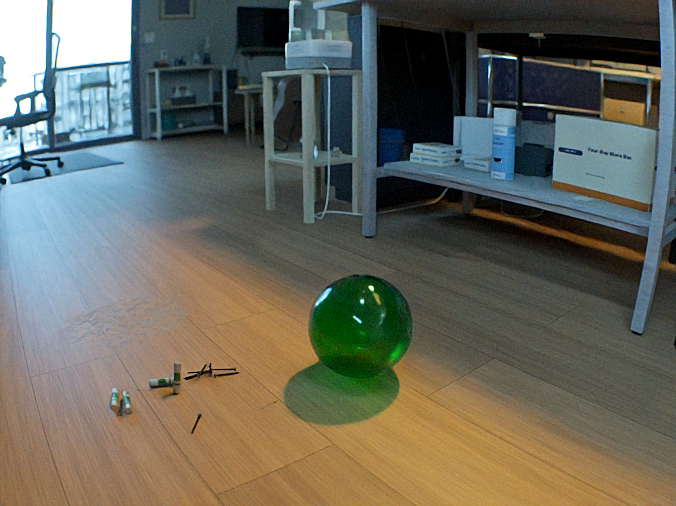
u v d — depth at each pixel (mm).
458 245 1573
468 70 1765
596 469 593
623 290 1199
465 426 723
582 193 1185
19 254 1518
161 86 5363
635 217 982
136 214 2003
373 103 1507
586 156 1151
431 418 747
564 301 1148
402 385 840
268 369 892
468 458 651
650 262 905
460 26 1664
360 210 1954
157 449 665
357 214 1932
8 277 1308
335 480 621
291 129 3751
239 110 5624
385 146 2019
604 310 1089
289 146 4121
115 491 571
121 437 683
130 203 2210
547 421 715
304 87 1668
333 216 1915
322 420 749
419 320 1077
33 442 640
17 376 811
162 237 1678
